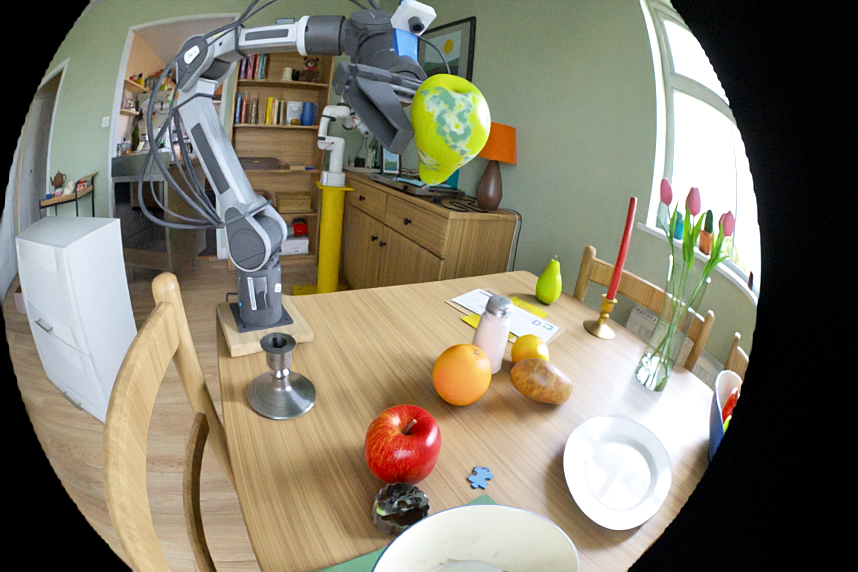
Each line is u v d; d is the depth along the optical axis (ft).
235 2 6.390
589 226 3.675
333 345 1.623
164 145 10.099
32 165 5.586
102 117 5.682
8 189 2.762
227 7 6.352
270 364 1.136
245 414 1.096
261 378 1.275
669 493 0.556
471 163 5.696
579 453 0.940
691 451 0.707
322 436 1.073
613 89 2.940
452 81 0.742
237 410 1.105
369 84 0.865
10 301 3.212
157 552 0.314
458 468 0.983
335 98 8.888
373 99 0.828
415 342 1.734
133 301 5.895
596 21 2.776
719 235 0.876
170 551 1.641
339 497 0.839
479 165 5.516
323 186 6.226
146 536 0.321
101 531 1.020
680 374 1.388
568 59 3.468
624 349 1.752
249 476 0.842
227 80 7.249
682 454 0.737
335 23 1.111
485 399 1.340
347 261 7.364
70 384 2.653
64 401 2.604
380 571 0.456
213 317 6.061
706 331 1.340
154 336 0.903
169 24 5.809
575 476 0.833
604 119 3.198
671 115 2.533
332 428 1.118
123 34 4.925
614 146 3.145
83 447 2.168
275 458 0.939
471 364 1.206
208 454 3.164
